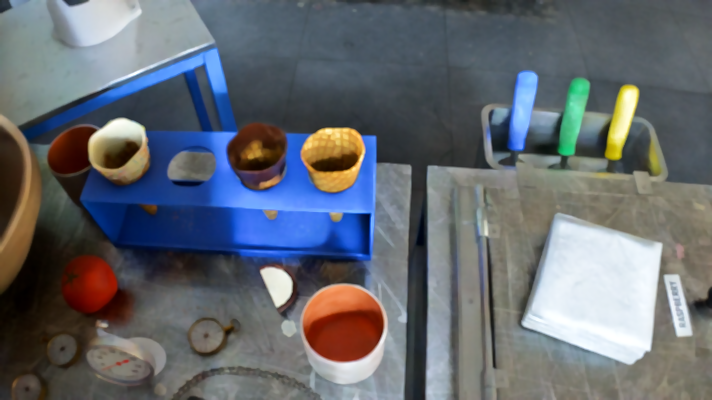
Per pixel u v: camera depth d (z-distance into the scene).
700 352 0.506
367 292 0.495
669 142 1.890
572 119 0.728
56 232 0.611
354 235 0.616
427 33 2.198
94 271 0.522
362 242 0.611
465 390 0.493
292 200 0.521
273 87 1.996
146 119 1.897
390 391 0.518
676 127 1.937
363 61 2.087
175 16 0.952
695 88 2.076
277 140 0.537
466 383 0.498
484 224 0.590
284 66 2.064
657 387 0.486
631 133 0.767
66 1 0.829
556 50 2.167
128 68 0.869
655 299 0.544
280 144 0.536
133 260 0.594
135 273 0.584
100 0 0.866
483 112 0.744
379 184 0.663
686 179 1.790
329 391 0.516
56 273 0.579
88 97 0.840
